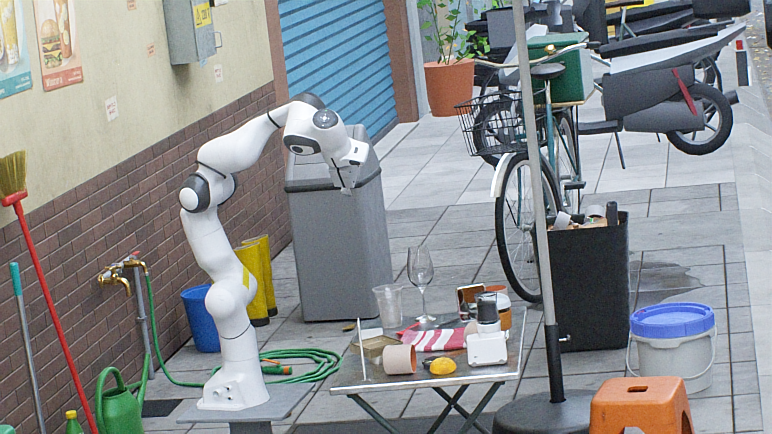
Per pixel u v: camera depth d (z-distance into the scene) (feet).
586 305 21.688
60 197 20.532
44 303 19.774
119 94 22.881
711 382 19.814
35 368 19.340
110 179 22.306
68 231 20.705
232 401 16.684
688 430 16.836
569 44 27.069
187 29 24.990
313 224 24.723
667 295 24.182
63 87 20.880
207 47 25.511
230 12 28.529
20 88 19.509
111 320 21.925
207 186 16.106
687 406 16.580
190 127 25.904
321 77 36.562
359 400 15.290
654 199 31.145
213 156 16.033
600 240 21.451
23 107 19.588
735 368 20.311
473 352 15.250
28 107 19.736
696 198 30.782
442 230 30.678
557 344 18.824
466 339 15.760
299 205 24.716
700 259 26.077
